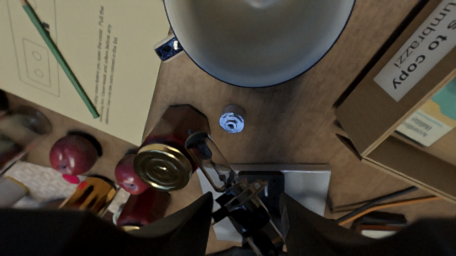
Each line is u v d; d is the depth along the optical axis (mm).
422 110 246
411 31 199
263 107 292
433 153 292
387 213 369
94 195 391
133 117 325
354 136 224
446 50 166
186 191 416
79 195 381
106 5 241
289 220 117
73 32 264
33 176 454
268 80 148
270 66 152
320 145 314
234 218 132
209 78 280
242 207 131
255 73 152
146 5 236
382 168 217
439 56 169
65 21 258
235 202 125
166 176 254
